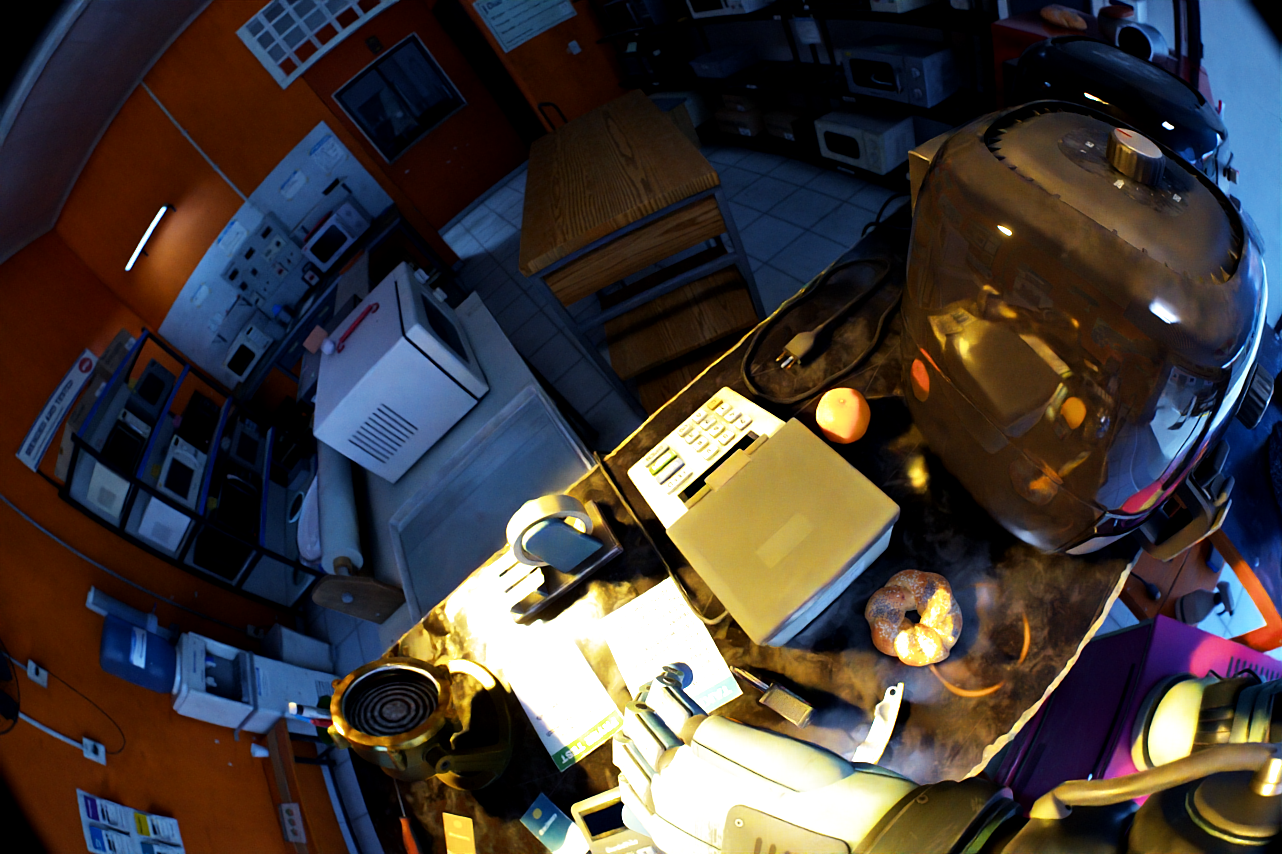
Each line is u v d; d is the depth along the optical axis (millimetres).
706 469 453
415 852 376
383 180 2749
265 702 1312
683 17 2083
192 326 2313
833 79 1805
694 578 473
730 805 105
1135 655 438
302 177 2327
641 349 1427
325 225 2362
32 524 562
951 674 321
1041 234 160
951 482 407
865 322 543
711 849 104
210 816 750
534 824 382
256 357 2557
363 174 2614
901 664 346
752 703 384
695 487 444
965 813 63
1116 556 285
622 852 315
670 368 1641
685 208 980
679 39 2598
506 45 2543
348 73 2695
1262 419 303
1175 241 107
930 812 69
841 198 2140
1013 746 756
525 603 519
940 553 380
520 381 997
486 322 1201
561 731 435
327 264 2530
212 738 1077
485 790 423
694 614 437
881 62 1391
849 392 451
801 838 87
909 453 441
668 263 2389
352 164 2513
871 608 366
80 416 913
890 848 66
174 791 672
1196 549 609
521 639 514
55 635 491
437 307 1097
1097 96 188
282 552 2442
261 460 2299
